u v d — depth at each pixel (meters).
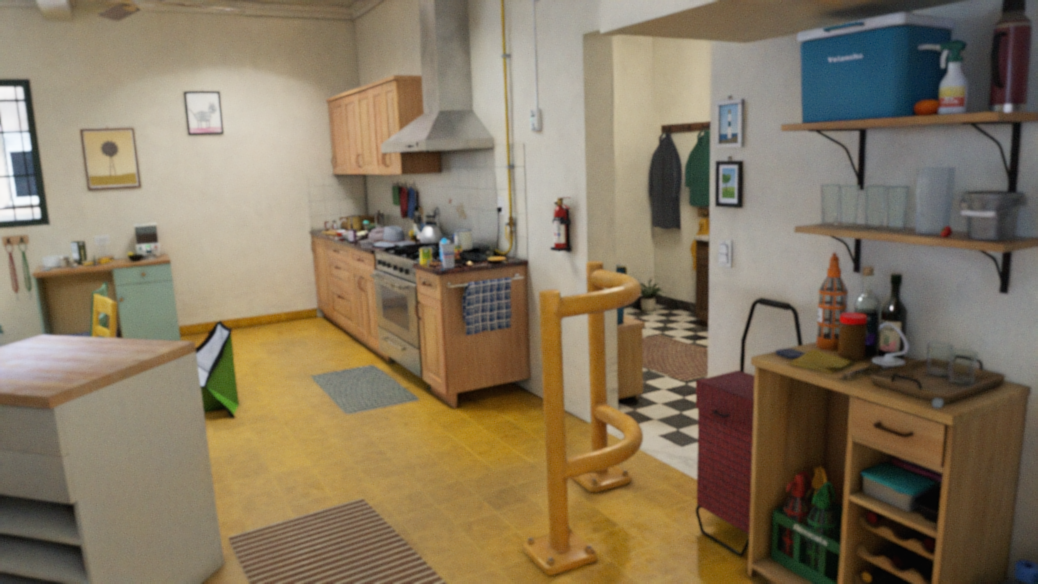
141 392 2.435
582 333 4.207
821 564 2.455
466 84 5.052
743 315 3.070
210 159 6.759
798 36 2.310
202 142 6.703
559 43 4.046
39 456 2.154
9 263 6.042
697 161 6.567
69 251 6.300
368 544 2.973
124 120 6.362
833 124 2.227
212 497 2.795
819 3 2.099
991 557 2.122
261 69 6.860
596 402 3.398
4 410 2.157
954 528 1.984
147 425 2.463
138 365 2.421
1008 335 2.119
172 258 6.723
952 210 2.225
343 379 5.268
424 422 4.363
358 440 4.115
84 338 2.807
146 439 2.458
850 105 2.184
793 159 2.741
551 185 4.308
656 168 7.098
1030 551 2.128
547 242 4.430
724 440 2.793
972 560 2.065
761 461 2.577
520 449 3.908
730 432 2.759
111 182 6.376
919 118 1.980
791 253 2.805
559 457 2.740
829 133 2.585
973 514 2.025
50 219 6.193
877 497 2.200
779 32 2.620
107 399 2.293
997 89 1.911
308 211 7.276
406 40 6.060
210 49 6.618
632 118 7.073
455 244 4.816
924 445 1.971
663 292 7.392
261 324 7.199
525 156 4.538
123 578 2.356
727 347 3.178
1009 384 2.103
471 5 4.935
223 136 6.785
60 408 2.120
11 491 2.217
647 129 7.181
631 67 6.980
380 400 4.776
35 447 2.151
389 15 6.344
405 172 5.584
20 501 2.480
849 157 2.447
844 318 2.393
